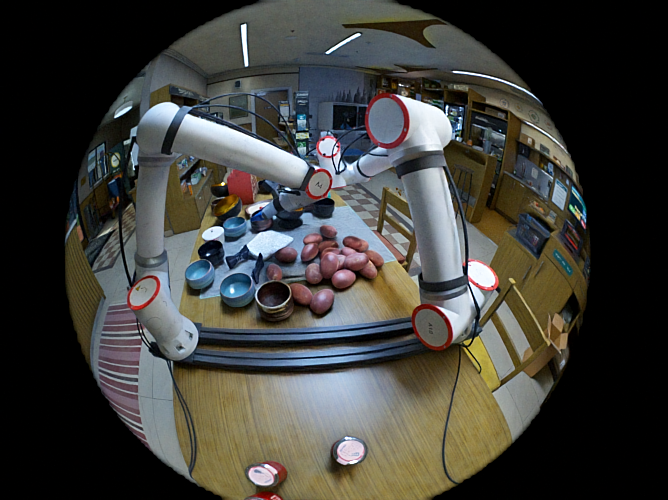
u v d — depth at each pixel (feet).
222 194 4.228
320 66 14.135
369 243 3.238
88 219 7.144
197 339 1.680
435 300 1.247
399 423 1.283
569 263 2.493
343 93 16.535
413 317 1.461
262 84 13.923
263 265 2.726
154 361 3.548
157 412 2.501
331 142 2.146
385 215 4.937
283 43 7.705
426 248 1.247
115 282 5.384
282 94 15.513
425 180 1.118
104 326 3.717
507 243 4.849
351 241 2.741
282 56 10.580
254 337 1.809
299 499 0.691
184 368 1.550
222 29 3.593
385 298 2.395
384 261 2.911
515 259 4.605
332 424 1.315
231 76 12.360
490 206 11.147
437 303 1.241
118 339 3.609
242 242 3.206
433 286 1.240
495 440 0.812
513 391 2.851
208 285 2.458
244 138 1.155
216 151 1.064
